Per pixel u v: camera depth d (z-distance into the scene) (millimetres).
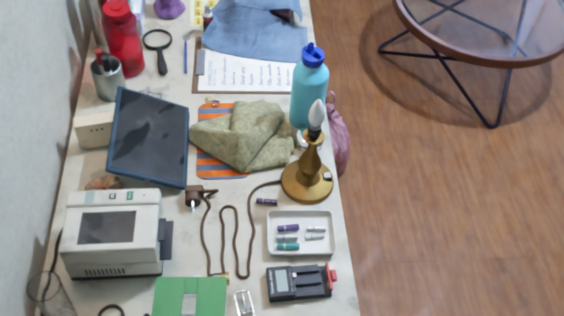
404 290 2028
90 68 1439
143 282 1191
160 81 1560
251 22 1664
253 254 1243
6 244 1047
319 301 1183
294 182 1341
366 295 2008
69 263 1120
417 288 2035
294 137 1458
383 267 2080
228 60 1619
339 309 1174
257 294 1186
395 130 2500
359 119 2531
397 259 2103
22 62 1154
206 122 1445
